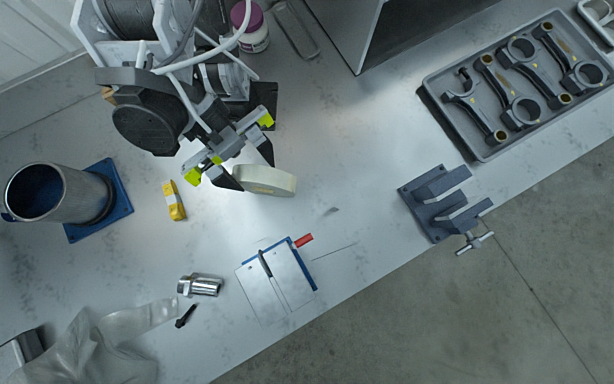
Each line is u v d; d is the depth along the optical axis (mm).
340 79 545
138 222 491
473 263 1349
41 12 403
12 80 452
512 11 573
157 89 199
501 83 512
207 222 489
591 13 566
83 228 480
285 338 1289
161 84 201
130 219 492
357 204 492
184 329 453
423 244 476
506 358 1259
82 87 518
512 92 508
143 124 212
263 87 533
